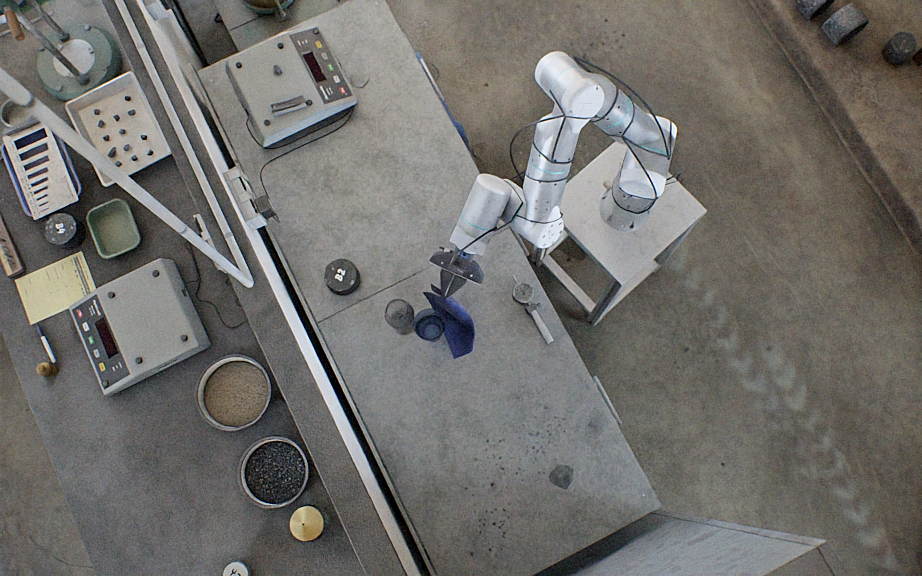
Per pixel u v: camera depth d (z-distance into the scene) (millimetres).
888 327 3393
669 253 3154
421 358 2546
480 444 2485
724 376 3365
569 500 2444
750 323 3410
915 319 3397
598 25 3718
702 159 3569
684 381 3364
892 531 3220
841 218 3497
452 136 2701
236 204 2404
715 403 3342
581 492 2448
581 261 3483
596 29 3714
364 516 2119
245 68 2675
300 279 2609
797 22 3585
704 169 3559
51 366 2535
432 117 2718
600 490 2448
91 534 2455
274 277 2431
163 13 2655
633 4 3736
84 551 3274
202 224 2430
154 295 2518
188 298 2561
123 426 2522
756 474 3278
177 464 2493
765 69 3653
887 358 3365
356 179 2677
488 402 2512
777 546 1551
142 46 2399
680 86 3645
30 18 3289
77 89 3157
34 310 2606
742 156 3568
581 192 2759
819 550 1413
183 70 2768
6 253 2627
